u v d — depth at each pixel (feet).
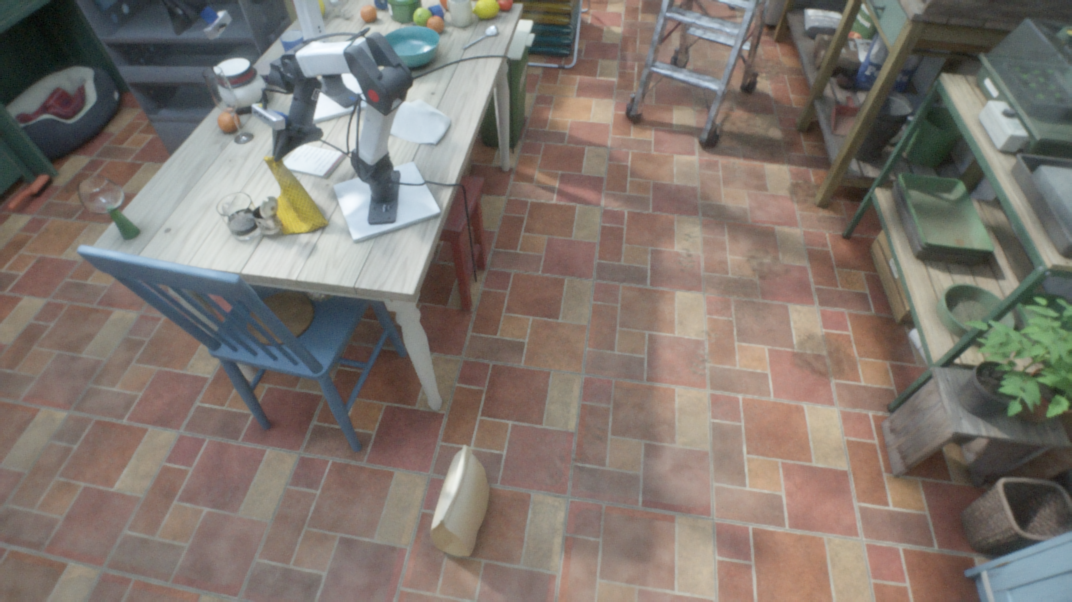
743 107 9.874
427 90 5.736
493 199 8.361
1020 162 4.614
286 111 5.528
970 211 6.355
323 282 4.109
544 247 7.734
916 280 6.035
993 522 4.854
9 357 6.639
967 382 4.773
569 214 8.143
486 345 6.716
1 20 7.613
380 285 4.084
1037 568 4.243
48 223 8.147
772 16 11.500
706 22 8.248
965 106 5.426
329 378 4.961
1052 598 4.083
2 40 8.988
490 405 6.212
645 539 5.300
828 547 5.225
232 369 5.201
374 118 3.806
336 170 4.927
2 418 6.117
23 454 5.847
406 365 6.547
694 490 5.592
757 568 5.120
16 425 6.064
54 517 5.429
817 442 5.896
